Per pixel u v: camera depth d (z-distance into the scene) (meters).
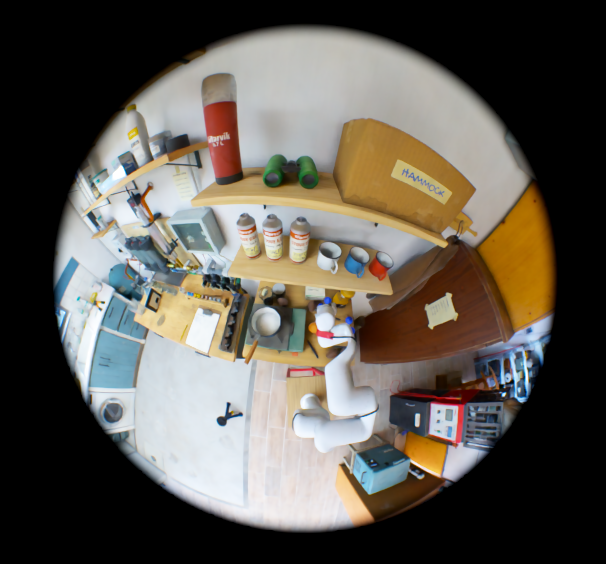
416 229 0.249
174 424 0.642
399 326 0.965
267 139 0.288
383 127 0.114
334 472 0.609
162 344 1.185
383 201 0.227
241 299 0.926
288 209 0.519
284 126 0.254
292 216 0.547
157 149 0.146
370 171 0.182
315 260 0.560
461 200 0.163
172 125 0.158
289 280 0.495
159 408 0.681
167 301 0.808
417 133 0.194
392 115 0.177
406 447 0.692
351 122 0.165
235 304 0.839
